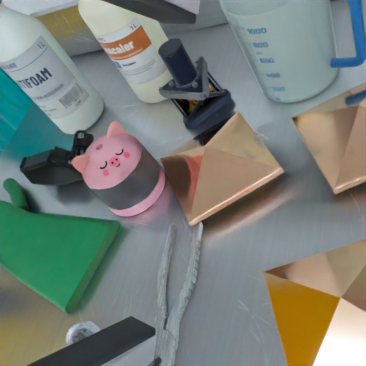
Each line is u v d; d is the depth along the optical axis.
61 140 0.724
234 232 0.475
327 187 0.458
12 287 0.572
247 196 0.496
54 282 0.524
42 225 0.589
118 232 0.548
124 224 0.552
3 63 0.607
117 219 0.562
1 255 0.585
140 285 0.487
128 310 0.475
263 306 0.413
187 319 0.439
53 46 0.625
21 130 0.800
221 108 0.602
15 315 0.541
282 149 0.514
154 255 0.503
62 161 0.609
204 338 0.420
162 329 0.431
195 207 0.480
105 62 0.814
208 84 0.572
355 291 0.337
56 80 0.637
